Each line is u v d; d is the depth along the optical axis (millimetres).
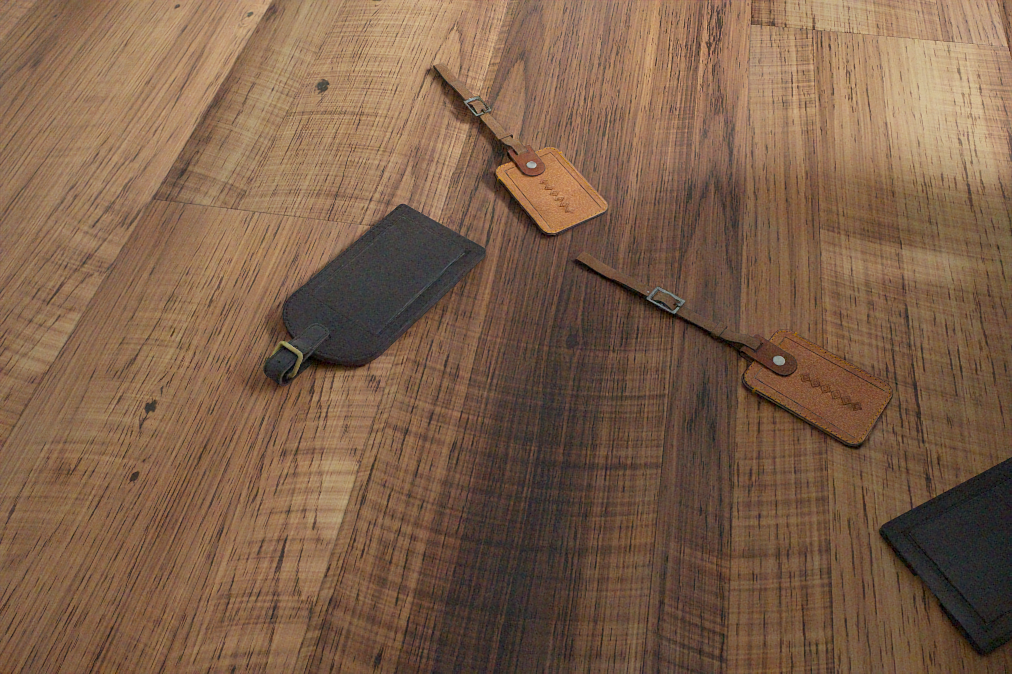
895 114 656
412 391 515
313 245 586
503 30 727
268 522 467
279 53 713
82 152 645
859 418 495
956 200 602
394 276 555
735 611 434
